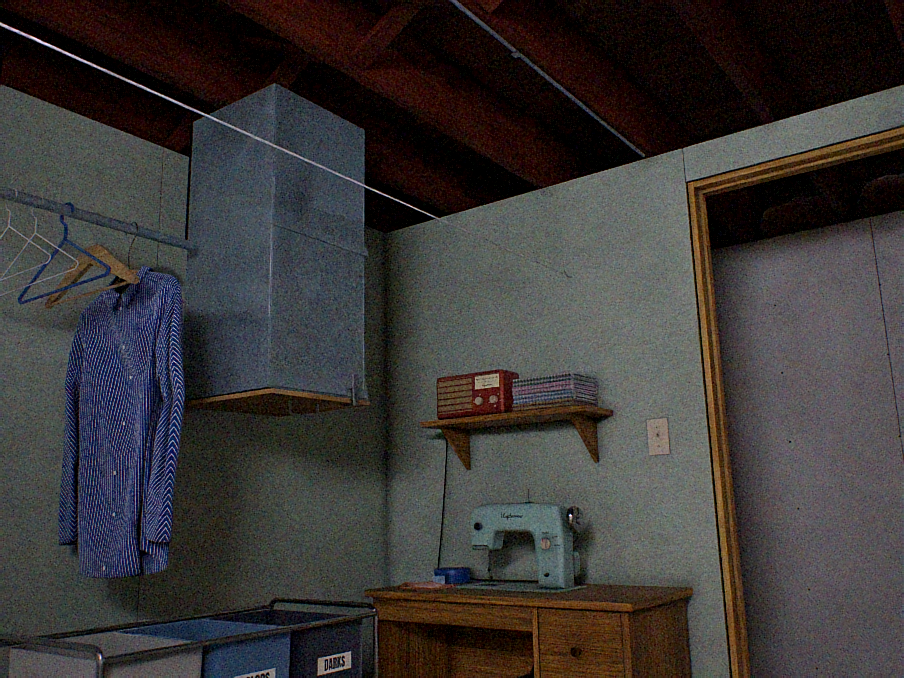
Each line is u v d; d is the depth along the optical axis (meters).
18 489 2.066
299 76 2.570
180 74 2.191
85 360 2.090
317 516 2.880
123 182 2.441
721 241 4.386
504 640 2.714
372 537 3.091
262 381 2.041
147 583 2.316
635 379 2.647
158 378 1.903
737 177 2.561
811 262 3.470
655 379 2.606
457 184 3.220
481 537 2.582
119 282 2.090
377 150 2.838
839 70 2.671
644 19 2.364
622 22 2.376
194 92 2.250
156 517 1.800
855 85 2.770
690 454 2.500
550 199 2.955
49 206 1.916
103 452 1.993
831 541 3.255
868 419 3.245
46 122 2.271
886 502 3.162
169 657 1.691
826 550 3.261
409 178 2.966
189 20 2.243
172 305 1.912
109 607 2.215
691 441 2.504
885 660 3.081
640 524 2.559
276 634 1.923
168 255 2.533
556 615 2.203
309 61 2.321
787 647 3.290
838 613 3.200
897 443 3.171
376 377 3.244
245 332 2.111
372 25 2.244
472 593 2.398
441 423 2.839
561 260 2.886
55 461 2.153
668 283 2.631
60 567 2.123
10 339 2.104
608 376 2.706
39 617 2.062
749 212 3.635
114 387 2.038
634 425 2.624
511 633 2.703
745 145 2.550
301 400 2.157
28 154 2.215
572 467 2.732
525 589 2.416
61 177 2.283
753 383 3.535
